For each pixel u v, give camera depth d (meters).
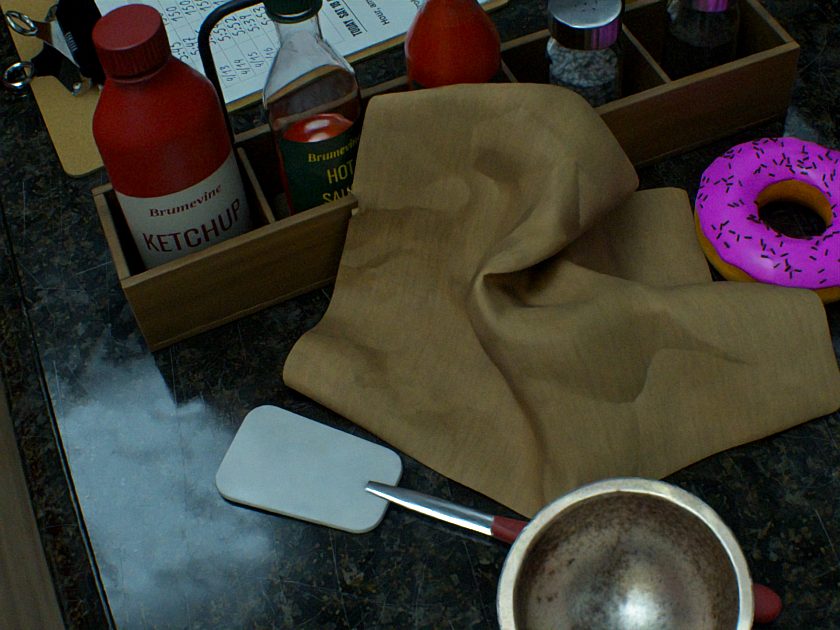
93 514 0.577
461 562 0.549
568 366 0.534
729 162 0.631
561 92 0.581
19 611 1.533
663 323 0.541
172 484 0.583
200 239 0.600
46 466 0.601
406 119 0.583
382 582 0.546
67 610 0.558
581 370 0.535
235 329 0.634
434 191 0.605
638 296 0.543
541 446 0.558
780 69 0.656
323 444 0.584
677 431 0.557
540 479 0.559
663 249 0.637
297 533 0.563
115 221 0.637
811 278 0.588
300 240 0.610
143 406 0.611
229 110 0.726
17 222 0.692
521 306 0.571
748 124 0.684
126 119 0.535
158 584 0.553
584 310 0.539
